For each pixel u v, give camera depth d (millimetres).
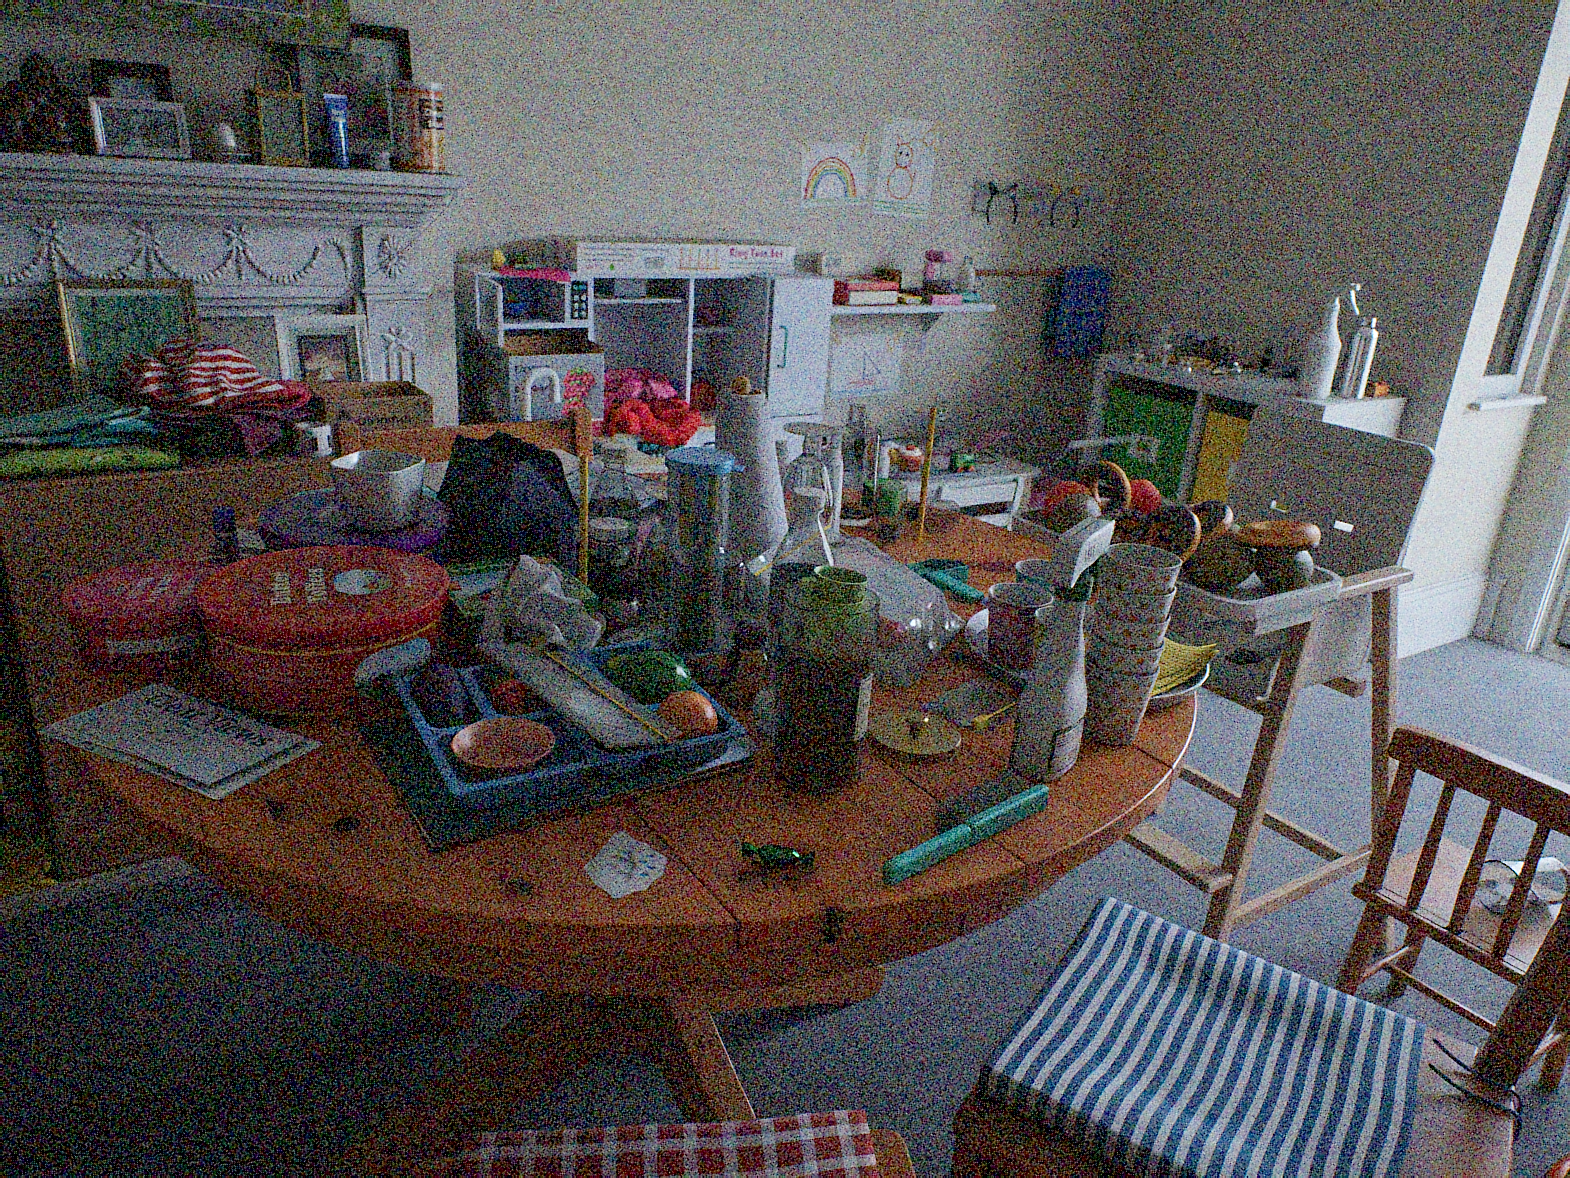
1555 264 3202
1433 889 1719
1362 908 2174
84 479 1743
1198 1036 1148
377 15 2182
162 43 2011
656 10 2775
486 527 1324
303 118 2048
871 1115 1621
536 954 881
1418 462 1778
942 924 969
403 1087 1612
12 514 1704
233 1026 1699
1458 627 3529
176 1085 1589
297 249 2186
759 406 1335
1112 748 1096
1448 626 3487
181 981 1780
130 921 1904
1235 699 1776
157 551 1837
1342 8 3139
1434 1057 1168
